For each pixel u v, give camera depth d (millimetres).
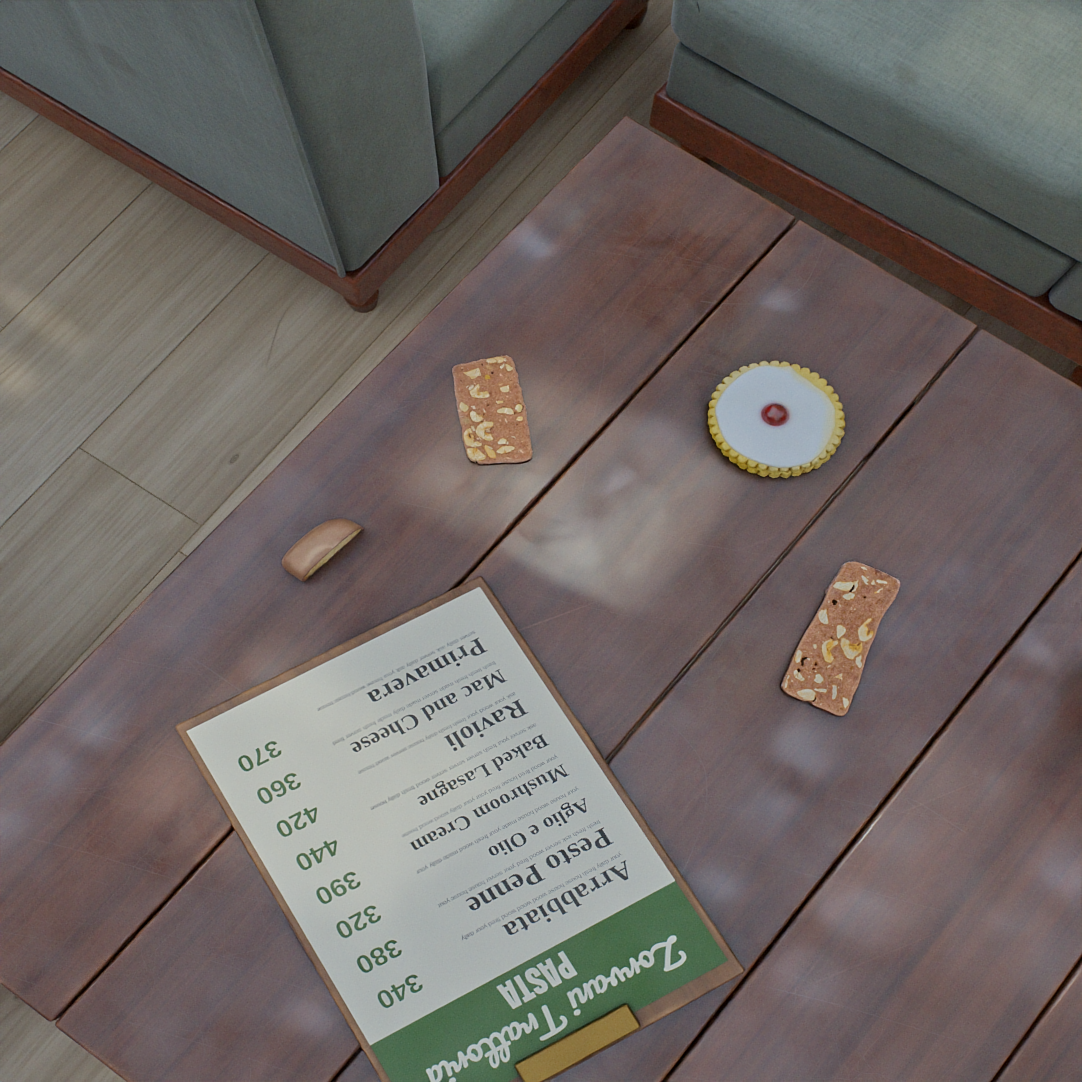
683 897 651
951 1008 646
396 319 1554
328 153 1114
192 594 699
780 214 765
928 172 1258
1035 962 652
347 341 1546
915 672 692
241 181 1285
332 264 1350
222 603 698
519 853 656
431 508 714
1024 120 1171
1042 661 694
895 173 1305
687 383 735
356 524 703
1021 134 1168
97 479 1495
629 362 739
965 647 696
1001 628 699
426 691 678
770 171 1422
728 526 713
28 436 1508
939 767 678
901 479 721
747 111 1358
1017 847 668
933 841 668
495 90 1340
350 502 714
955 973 651
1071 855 667
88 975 645
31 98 1437
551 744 671
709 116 1408
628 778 675
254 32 917
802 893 660
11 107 1626
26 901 655
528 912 648
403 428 726
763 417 712
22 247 1574
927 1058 640
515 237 759
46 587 1460
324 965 640
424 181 1317
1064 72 1182
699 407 732
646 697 687
